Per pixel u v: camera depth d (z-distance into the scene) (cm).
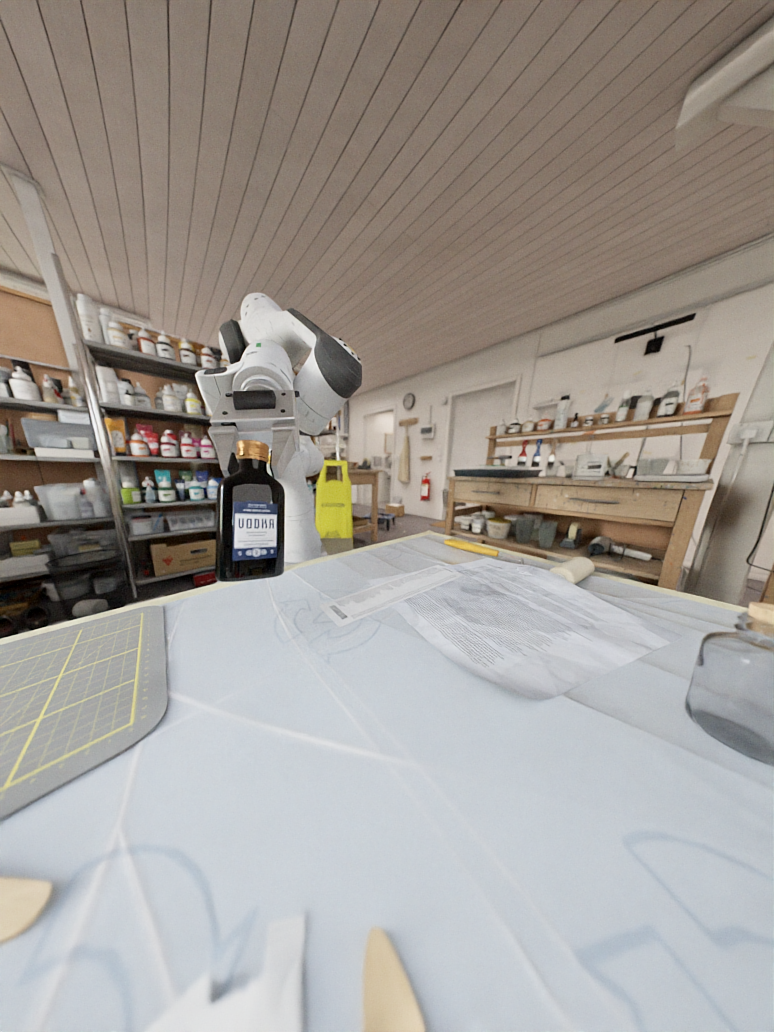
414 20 108.4
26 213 169.8
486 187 159.7
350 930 11.8
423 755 17.8
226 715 20.4
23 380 151.6
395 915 12.1
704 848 14.9
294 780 16.5
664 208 180.5
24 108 139.6
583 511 130.9
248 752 18.0
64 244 210.7
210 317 290.3
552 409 306.8
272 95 125.9
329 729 19.4
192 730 19.5
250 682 23.4
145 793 16.2
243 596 38.3
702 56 123.4
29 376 166.2
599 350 273.6
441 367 408.9
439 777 16.7
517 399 331.9
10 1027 10.8
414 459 472.6
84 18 114.1
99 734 19.2
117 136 144.0
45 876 13.7
